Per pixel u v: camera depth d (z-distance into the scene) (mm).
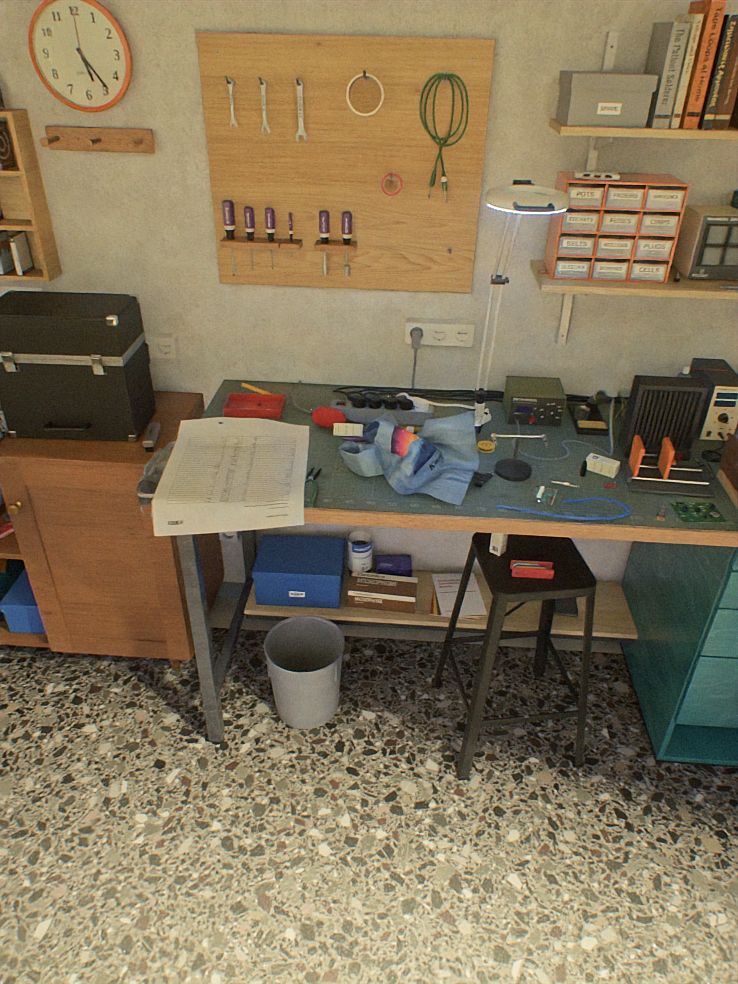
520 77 1734
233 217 1893
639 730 2219
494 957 1666
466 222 1894
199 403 2197
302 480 1697
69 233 2012
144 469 1788
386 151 1815
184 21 1720
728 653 1794
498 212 1903
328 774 2066
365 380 2190
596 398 1944
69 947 1667
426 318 2072
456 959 1661
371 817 1956
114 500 1956
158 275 2059
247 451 1827
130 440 1948
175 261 2034
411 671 2405
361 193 1873
